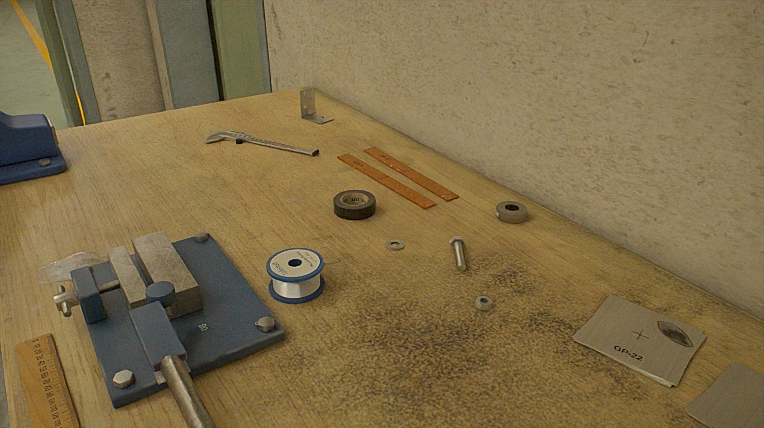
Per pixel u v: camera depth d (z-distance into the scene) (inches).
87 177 37.08
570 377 21.60
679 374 21.52
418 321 24.44
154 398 20.67
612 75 27.69
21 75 186.43
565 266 28.14
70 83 109.72
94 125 45.61
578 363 22.25
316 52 52.79
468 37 35.37
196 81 104.29
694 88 24.54
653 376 21.54
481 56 34.86
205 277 26.34
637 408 20.28
